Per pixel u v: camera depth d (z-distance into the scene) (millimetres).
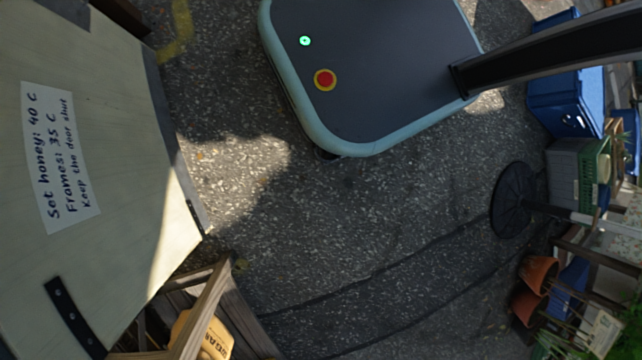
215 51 672
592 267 1046
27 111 127
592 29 151
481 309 950
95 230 223
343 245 793
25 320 61
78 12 214
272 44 457
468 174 847
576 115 655
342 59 478
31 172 130
